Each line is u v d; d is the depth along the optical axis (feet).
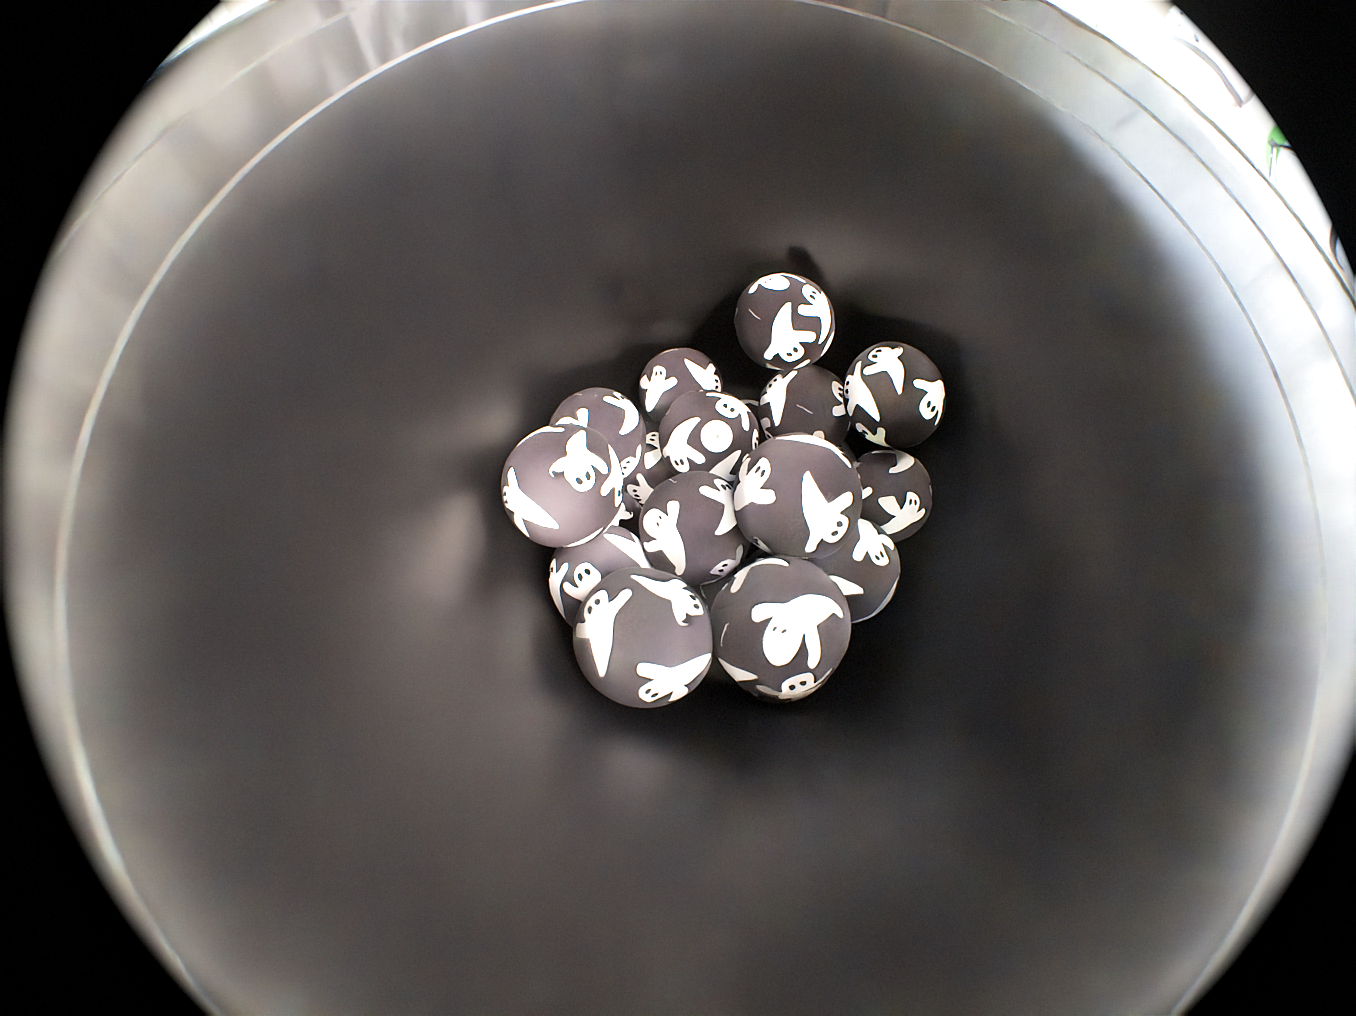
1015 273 0.404
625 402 0.767
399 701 0.205
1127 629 0.225
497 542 0.579
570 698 0.445
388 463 0.339
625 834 0.226
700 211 0.587
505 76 0.229
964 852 0.169
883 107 0.328
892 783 0.308
